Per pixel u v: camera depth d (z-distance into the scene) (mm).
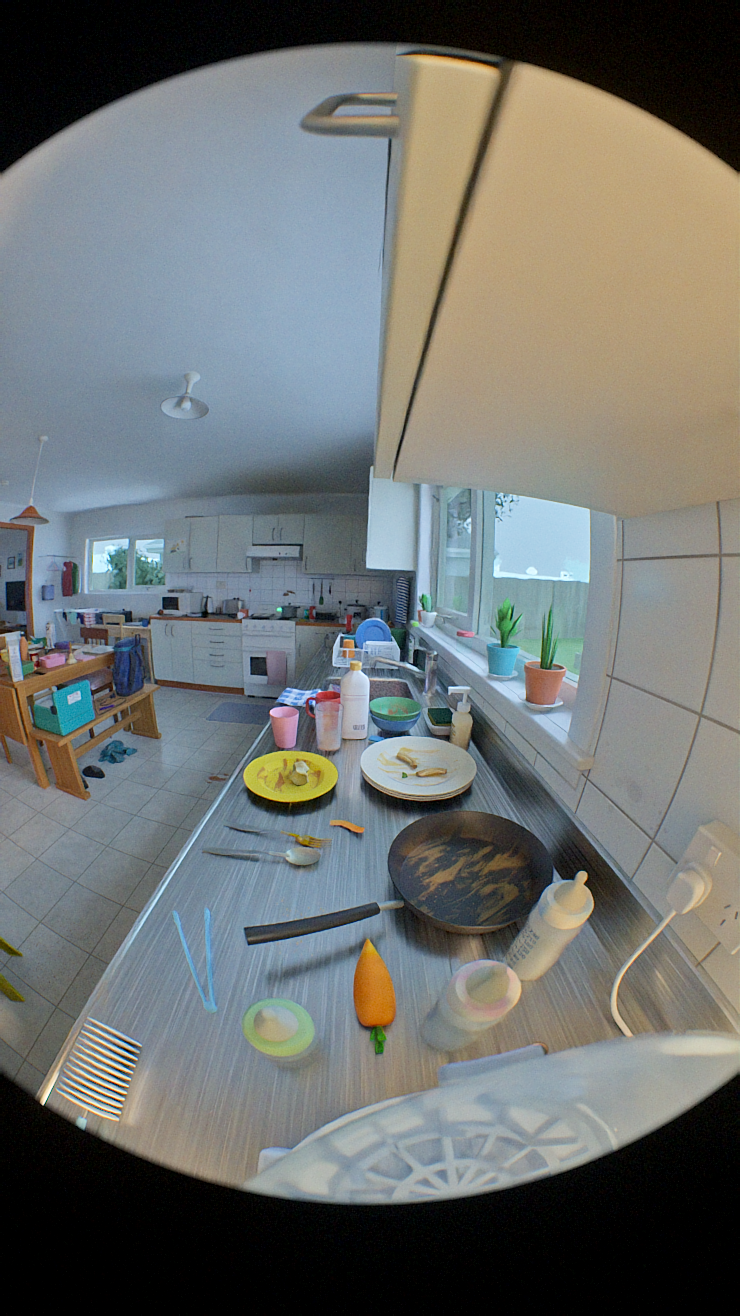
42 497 2600
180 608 3557
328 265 665
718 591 190
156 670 3476
